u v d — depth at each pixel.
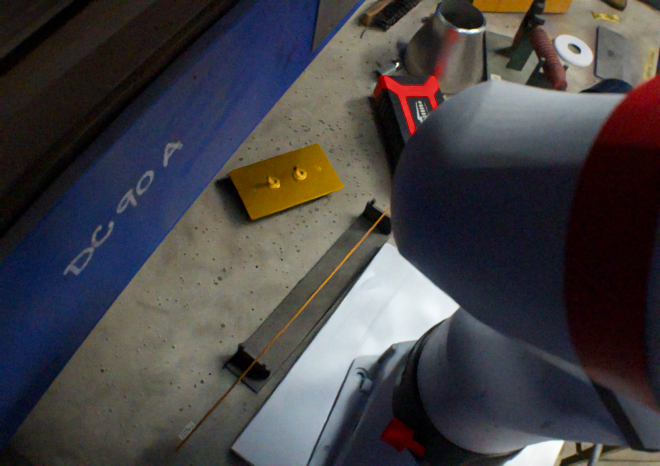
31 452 0.475
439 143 0.214
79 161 0.297
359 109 0.732
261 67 0.452
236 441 0.492
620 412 0.225
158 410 0.513
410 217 0.223
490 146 0.197
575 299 0.147
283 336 0.562
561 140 0.175
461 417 0.340
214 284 0.584
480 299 0.211
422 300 0.587
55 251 0.304
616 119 0.141
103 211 0.334
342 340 0.554
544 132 0.183
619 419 0.230
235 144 0.489
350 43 0.794
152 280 0.577
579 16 0.922
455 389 0.332
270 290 0.590
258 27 0.405
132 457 0.488
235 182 0.624
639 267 0.125
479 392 0.314
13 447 0.474
